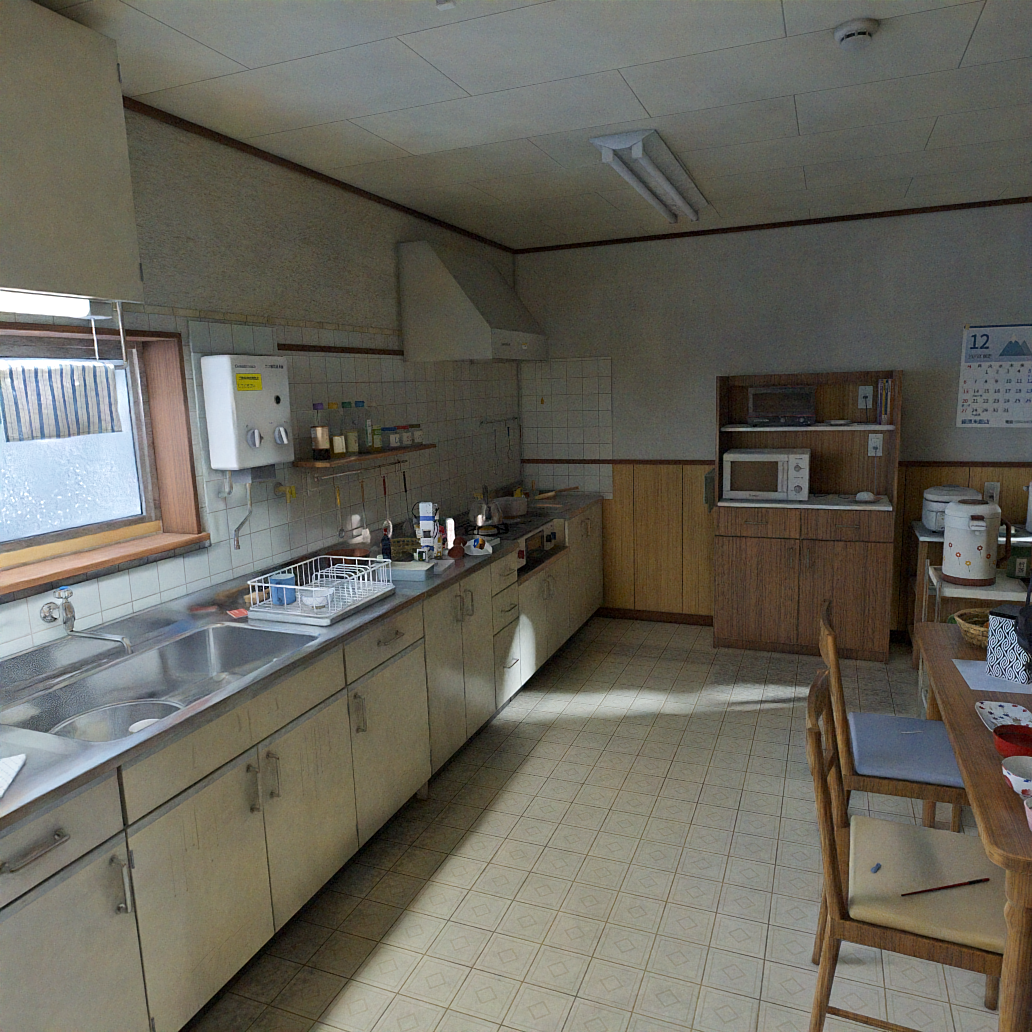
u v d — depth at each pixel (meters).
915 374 4.326
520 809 2.917
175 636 2.425
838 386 4.472
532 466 5.272
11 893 1.440
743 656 4.439
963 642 2.439
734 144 2.933
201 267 2.578
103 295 1.807
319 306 3.177
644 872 2.520
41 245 1.662
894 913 1.634
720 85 2.337
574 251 4.925
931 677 2.192
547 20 1.882
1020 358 4.127
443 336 3.700
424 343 3.743
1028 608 1.883
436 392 4.132
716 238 4.596
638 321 4.848
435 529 3.379
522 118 2.570
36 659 2.056
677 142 2.885
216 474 2.660
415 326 3.746
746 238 4.534
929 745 2.363
